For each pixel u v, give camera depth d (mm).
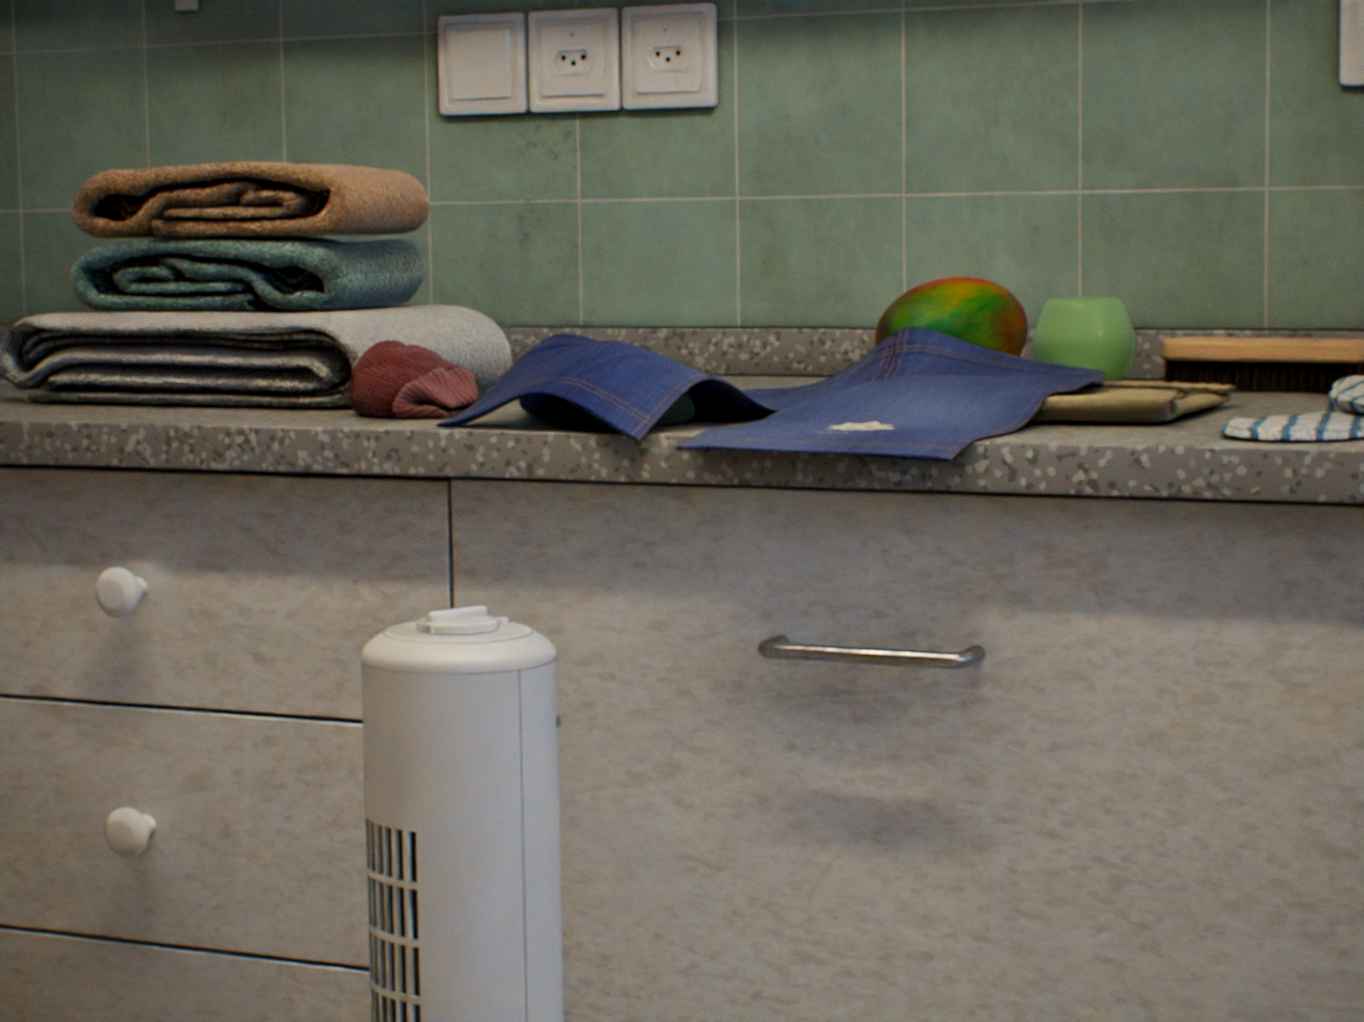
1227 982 1633
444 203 2470
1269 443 1596
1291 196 2155
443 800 1567
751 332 2349
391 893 1597
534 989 1594
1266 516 1595
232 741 1912
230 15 2543
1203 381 2074
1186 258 2195
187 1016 1952
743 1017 1769
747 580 1736
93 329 2076
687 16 2346
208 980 1941
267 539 1883
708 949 1774
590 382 1755
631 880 1792
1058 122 2227
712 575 1746
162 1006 1960
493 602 1814
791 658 1690
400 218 2115
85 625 1954
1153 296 2209
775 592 1729
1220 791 1623
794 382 2252
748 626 1739
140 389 2077
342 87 2501
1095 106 2213
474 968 1577
